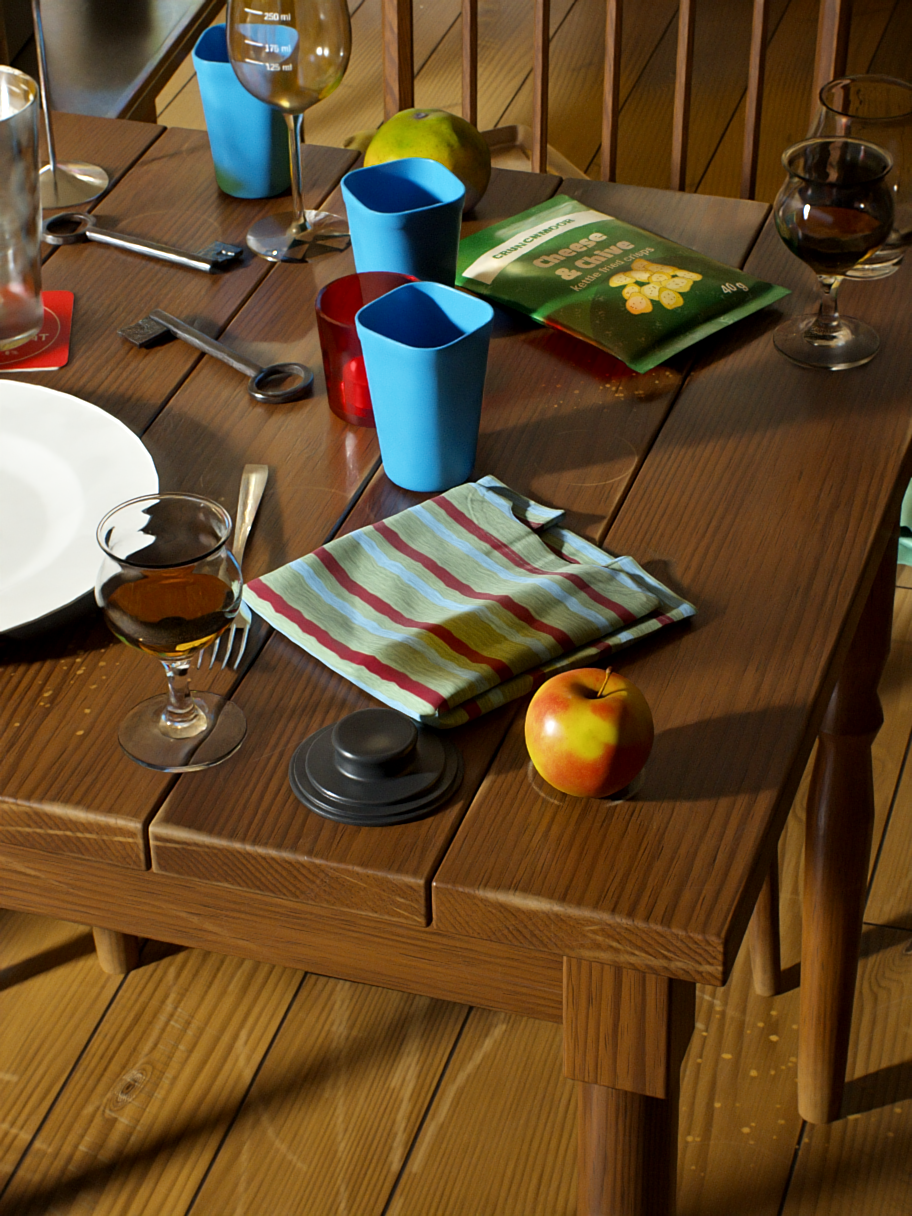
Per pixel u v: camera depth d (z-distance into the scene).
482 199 1.878
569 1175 2.169
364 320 1.561
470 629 1.457
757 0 2.264
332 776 1.376
